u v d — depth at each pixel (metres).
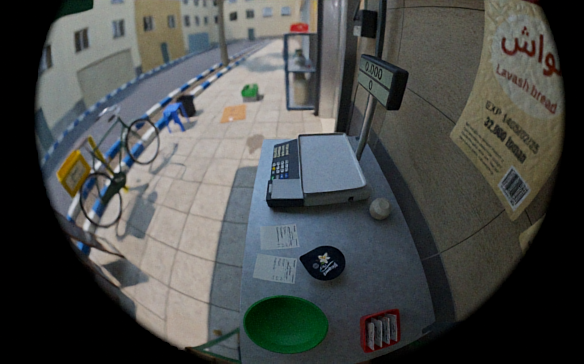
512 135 0.072
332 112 2.538
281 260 0.326
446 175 0.291
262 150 0.752
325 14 1.771
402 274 0.231
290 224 0.436
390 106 0.351
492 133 0.112
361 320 0.122
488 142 0.120
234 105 3.026
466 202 0.197
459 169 0.248
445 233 0.227
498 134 0.100
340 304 0.192
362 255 0.324
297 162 0.601
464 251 0.131
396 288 0.195
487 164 0.119
